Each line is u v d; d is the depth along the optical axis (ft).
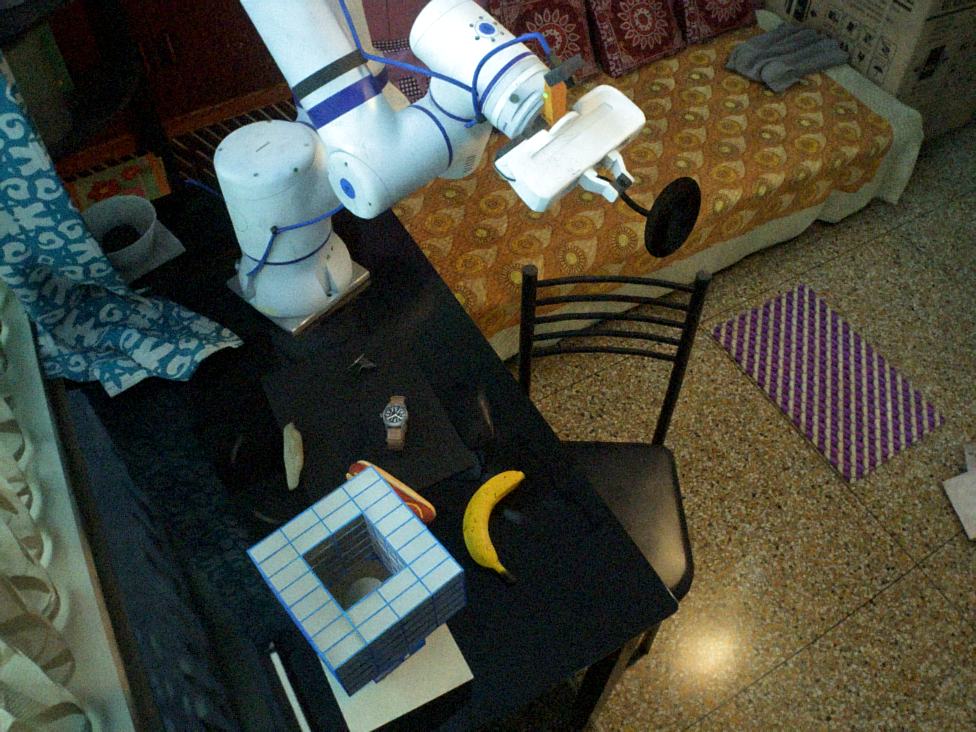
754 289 7.870
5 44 4.343
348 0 3.582
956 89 8.924
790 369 7.219
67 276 3.810
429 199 6.912
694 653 5.635
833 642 5.661
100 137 6.328
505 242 6.575
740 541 6.183
